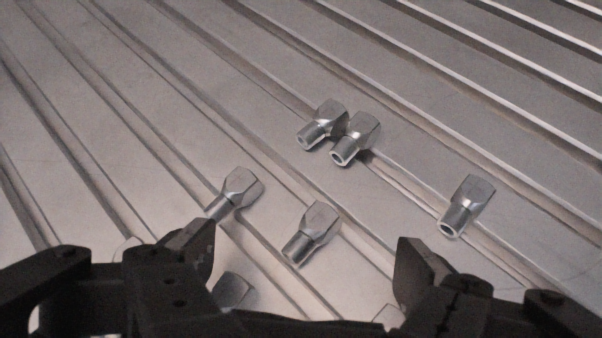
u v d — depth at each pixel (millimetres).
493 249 166
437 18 239
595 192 167
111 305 93
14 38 266
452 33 237
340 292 154
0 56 276
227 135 203
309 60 227
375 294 153
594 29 221
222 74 227
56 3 285
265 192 182
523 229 161
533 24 230
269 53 233
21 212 192
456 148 196
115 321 94
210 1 267
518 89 202
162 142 219
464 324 67
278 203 178
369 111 202
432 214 181
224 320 56
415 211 170
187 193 185
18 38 266
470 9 239
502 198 170
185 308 64
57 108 224
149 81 229
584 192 167
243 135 214
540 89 200
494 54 224
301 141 191
